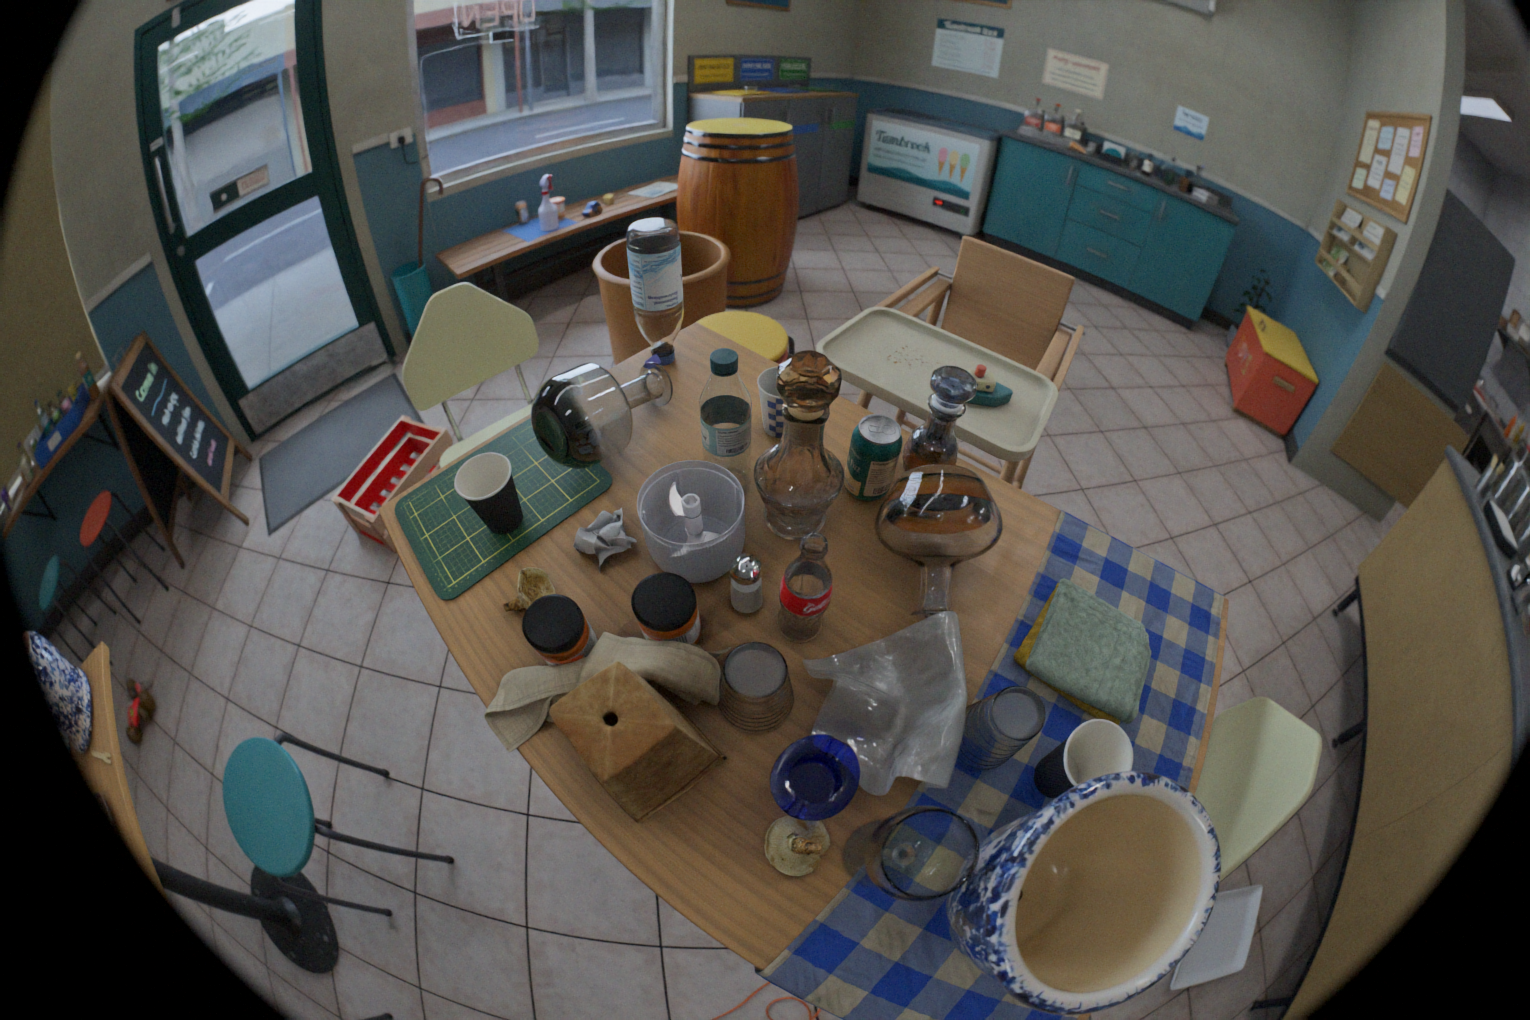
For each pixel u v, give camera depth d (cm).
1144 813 22.1
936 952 22.7
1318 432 163.6
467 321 101.2
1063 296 106.4
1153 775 21.9
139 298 69.8
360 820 55.4
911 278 300.3
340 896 33.7
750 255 232.3
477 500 50.7
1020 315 116.0
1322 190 199.4
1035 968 16.7
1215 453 186.5
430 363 96.6
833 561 59.3
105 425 57.3
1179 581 55.1
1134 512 158.8
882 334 99.2
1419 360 104.2
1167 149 276.5
